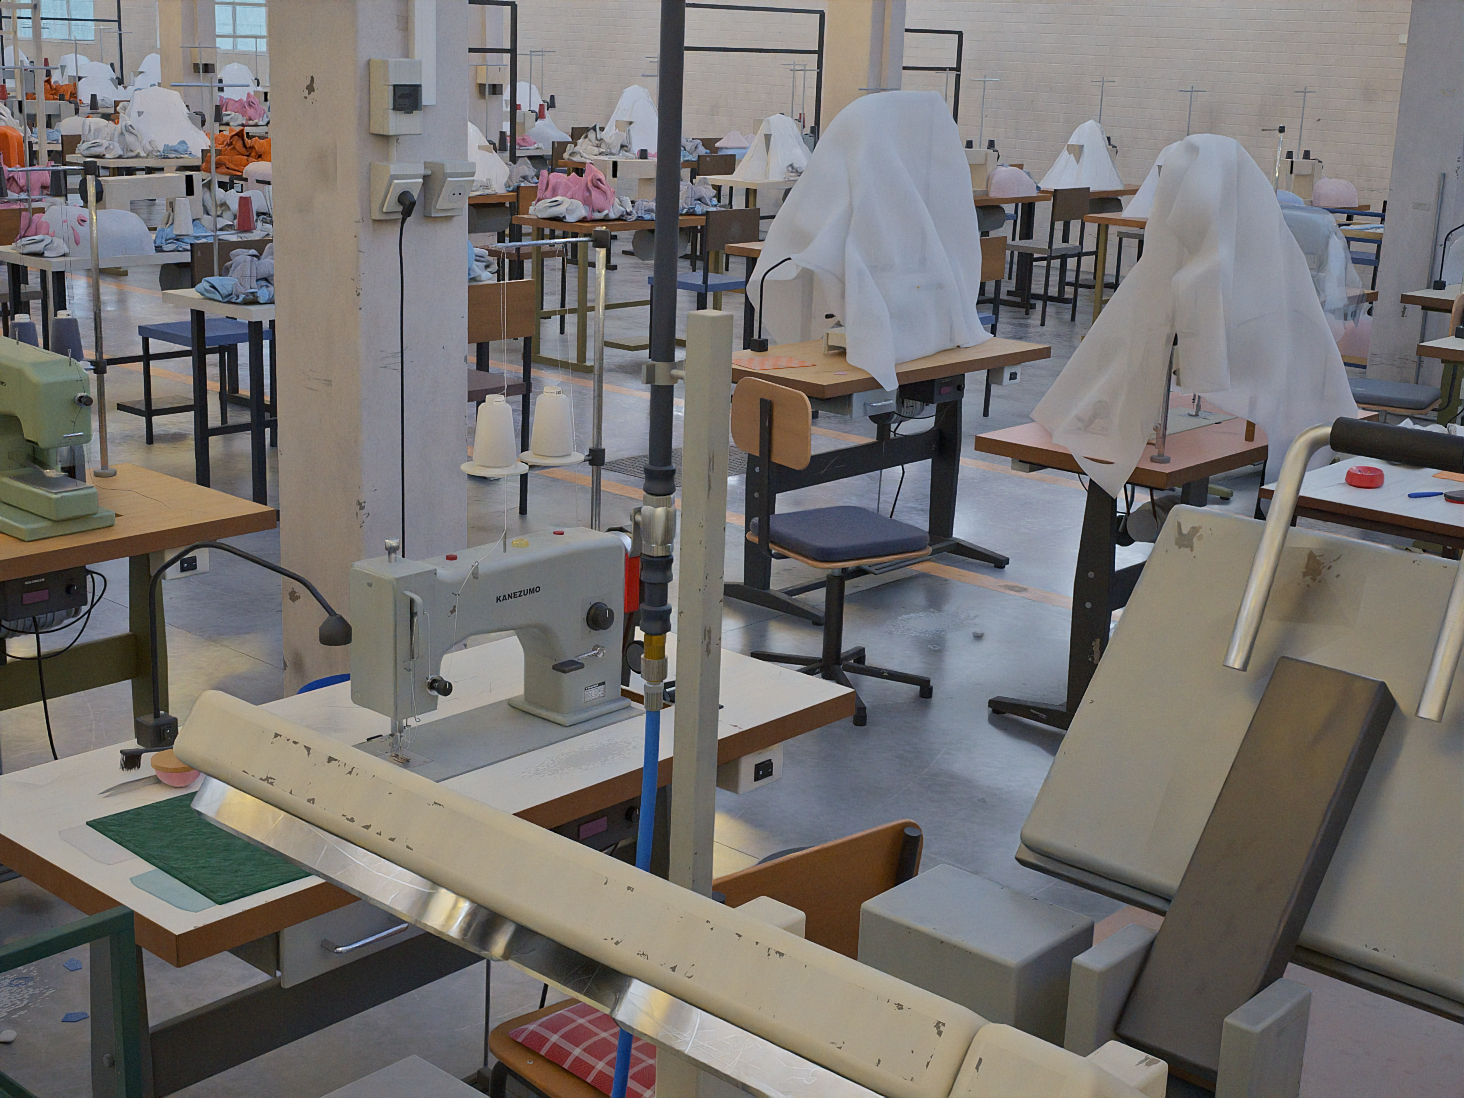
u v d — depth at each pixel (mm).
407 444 4724
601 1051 2451
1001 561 6569
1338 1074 1712
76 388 3644
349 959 2311
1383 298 9631
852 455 6305
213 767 1333
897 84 11710
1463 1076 1717
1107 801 1784
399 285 4607
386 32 4433
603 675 2830
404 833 1209
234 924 2168
